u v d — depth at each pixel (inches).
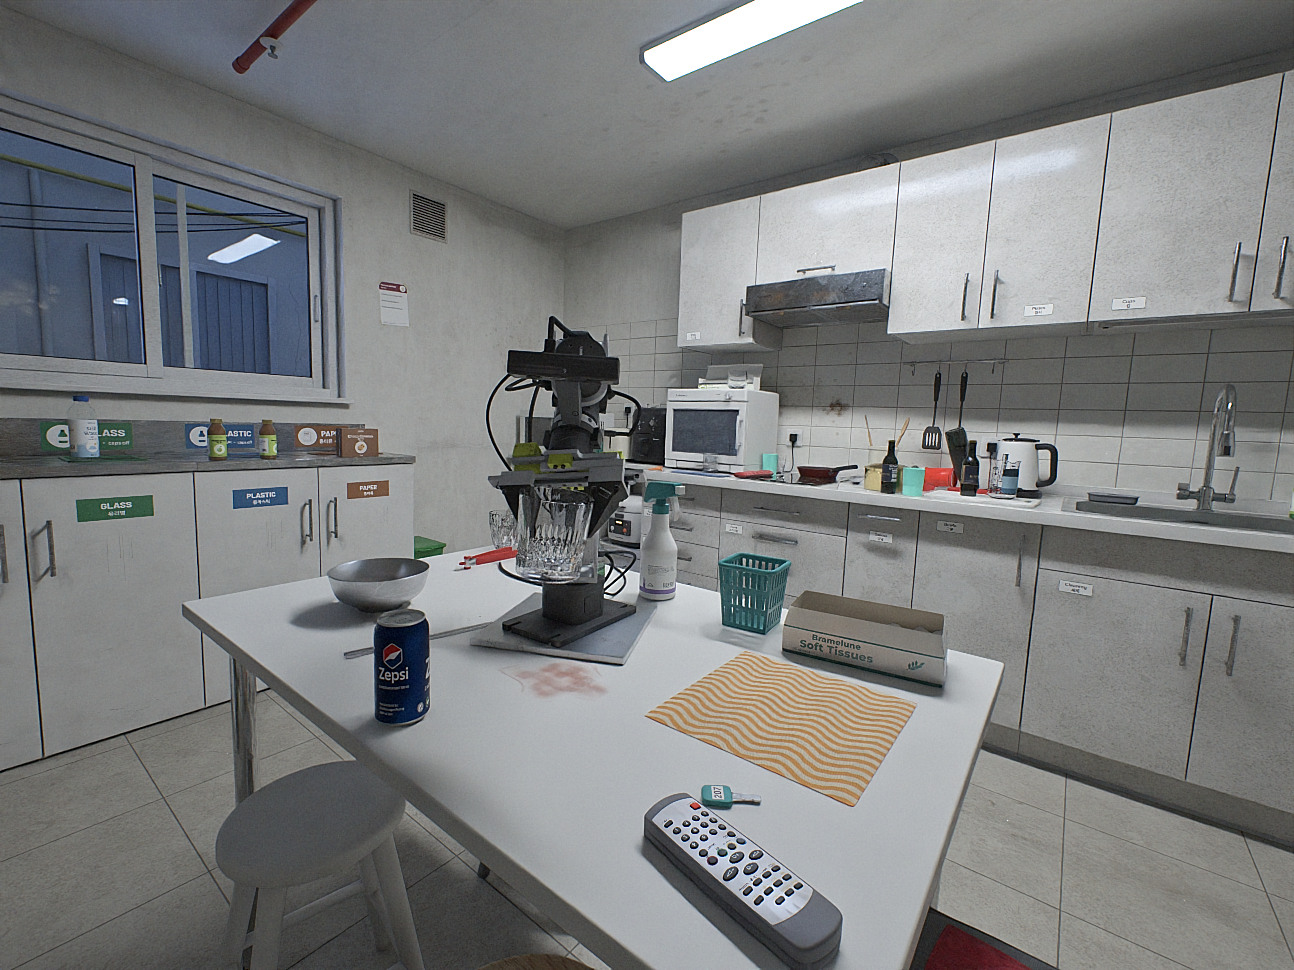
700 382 115.86
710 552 100.35
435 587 45.54
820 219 94.46
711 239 107.35
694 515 101.94
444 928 47.38
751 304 99.29
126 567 71.64
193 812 59.79
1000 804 65.80
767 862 17.08
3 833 55.96
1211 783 62.28
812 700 28.92
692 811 19.16
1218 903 52.82
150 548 73.34
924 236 85.06
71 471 66.61
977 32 69.61
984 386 92.69
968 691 30.64
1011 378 90.33
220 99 89.14
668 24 70.17
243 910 36.69
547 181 118.17
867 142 97.30
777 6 64.02
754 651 35.01
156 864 52.88
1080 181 73.49
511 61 78.61
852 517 84.58
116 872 51.82
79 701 69.35
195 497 76.61
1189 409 77.94
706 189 119.30
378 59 79.25
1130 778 68.54
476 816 19.75
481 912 49.03
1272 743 59.22
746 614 38.38
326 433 105.98
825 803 21.09
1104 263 72.54
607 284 141.00
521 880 17.60
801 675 31.78
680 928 15.67
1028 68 76.09
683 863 17.45
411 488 101.37
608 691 29.17
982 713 28.30
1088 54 72.88
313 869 31.60
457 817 19.71
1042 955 46.89
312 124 98.02
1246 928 50.21
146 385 87.64
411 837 57.39
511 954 45.30
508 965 26.20
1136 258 70.63
